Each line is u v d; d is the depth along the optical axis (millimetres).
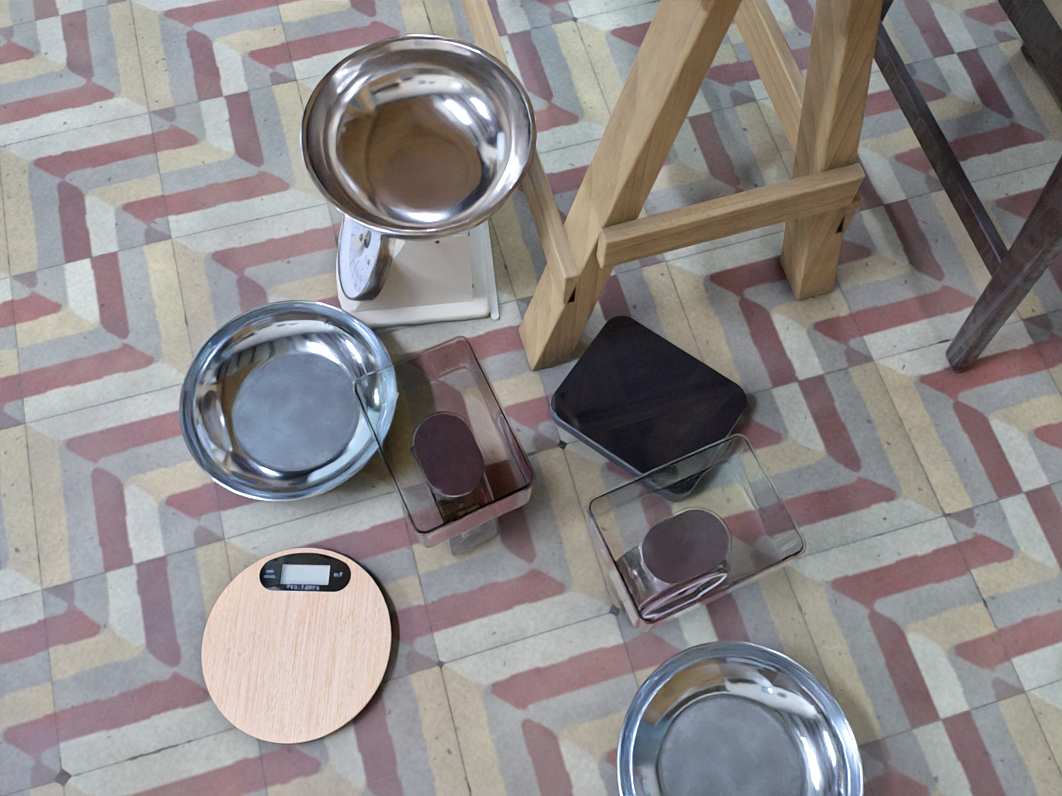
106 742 1063
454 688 1090
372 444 1140
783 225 1321
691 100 838
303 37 1423
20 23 1425
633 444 1165
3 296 1260
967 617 1130
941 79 1416
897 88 1200
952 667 1109
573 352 1245
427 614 1119
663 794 1021
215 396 1167
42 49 1407
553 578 1137
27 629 1105
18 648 1098
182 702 1079
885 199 1338
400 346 1244
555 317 1127
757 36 1200
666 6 802
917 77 1416
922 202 1337
